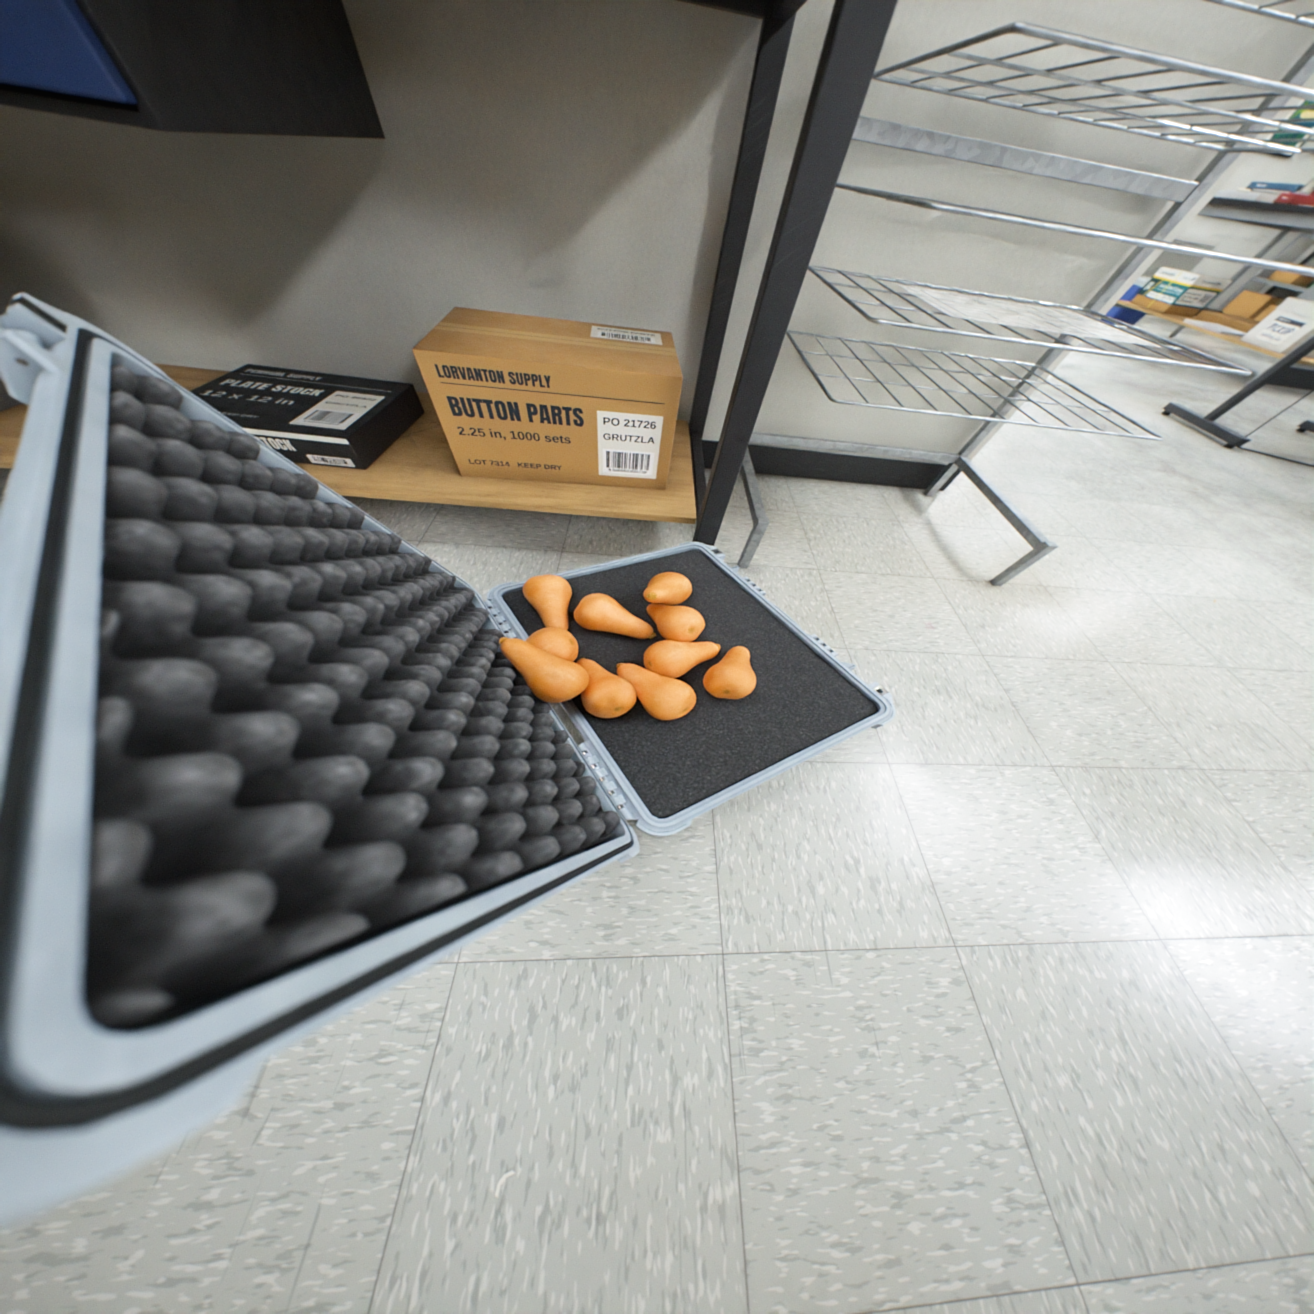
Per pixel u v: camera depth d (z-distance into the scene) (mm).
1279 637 1047
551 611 579
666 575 618
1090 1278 377
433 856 193
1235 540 1369
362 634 304
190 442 284
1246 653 990
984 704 796
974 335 564
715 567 741
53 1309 313
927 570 1058
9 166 708
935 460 1200
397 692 260
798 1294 354
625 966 481
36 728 108
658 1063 433
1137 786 717
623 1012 456
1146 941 562
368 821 179
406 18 585
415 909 164
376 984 133
